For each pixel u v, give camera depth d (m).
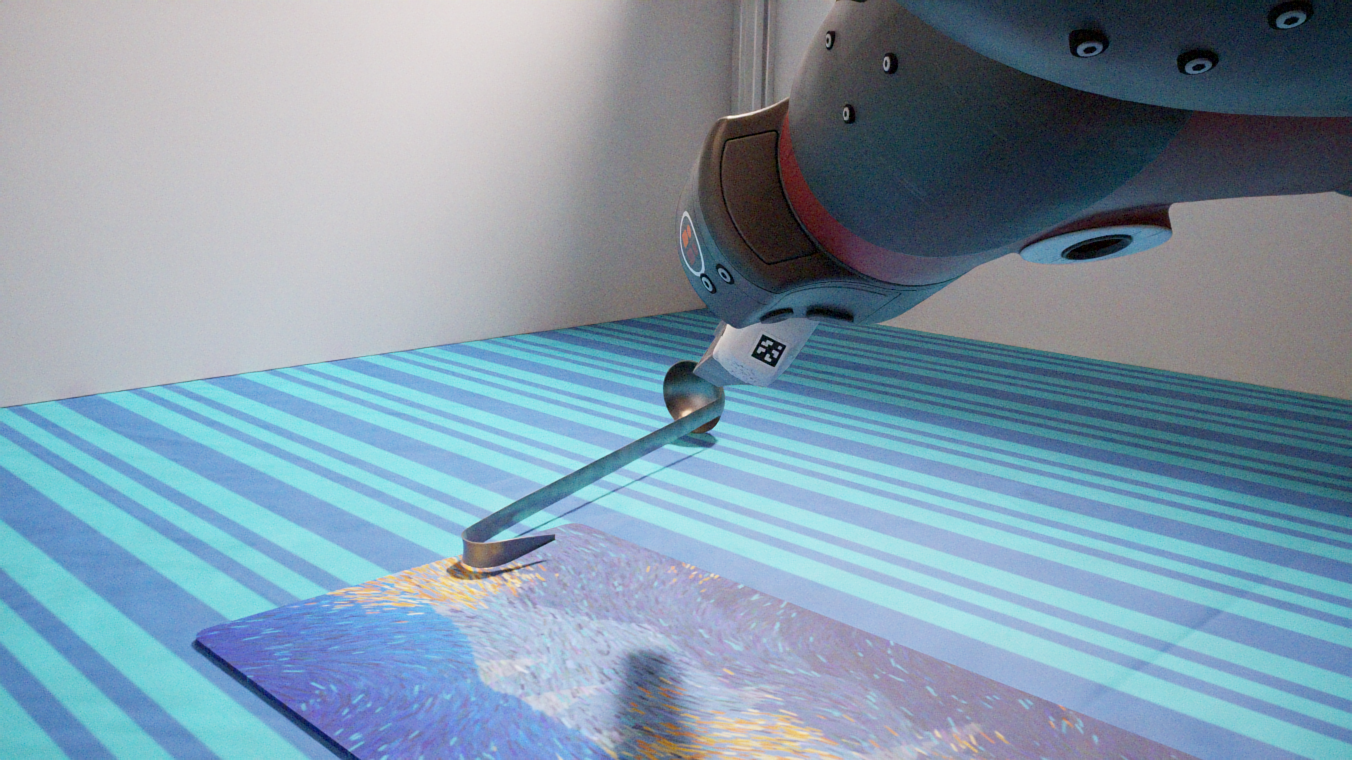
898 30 0.292
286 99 1.117
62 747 0.466
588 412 1.009
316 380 1.110
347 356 1.208
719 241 0.378
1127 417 1.027
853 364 1.229
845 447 0.916
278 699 0.502
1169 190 0.314
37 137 0.972
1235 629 0.597
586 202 1.399
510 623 0.580
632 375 1.157
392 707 0.496
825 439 0.938
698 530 0.725
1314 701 0.523
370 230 1.202
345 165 1.171
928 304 1.420
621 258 1.453
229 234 1.099
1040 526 0.744
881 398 1.080
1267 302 1.148
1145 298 1.233
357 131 1.174
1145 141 0.286
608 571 0.649
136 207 1.036
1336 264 1.101
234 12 1.069
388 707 0.496
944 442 0.936
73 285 1.010
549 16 1.316
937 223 0.319
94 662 0.538
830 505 0.777
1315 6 0.116
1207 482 0.843
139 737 0.475
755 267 0.375
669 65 1.457
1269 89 0.133
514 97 1.301
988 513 0.767
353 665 0.533
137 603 0.603
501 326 1.340
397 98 1.200
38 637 0.563
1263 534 0.737
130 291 1.045
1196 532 0.739
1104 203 0.315
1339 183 0.333
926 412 1.031
